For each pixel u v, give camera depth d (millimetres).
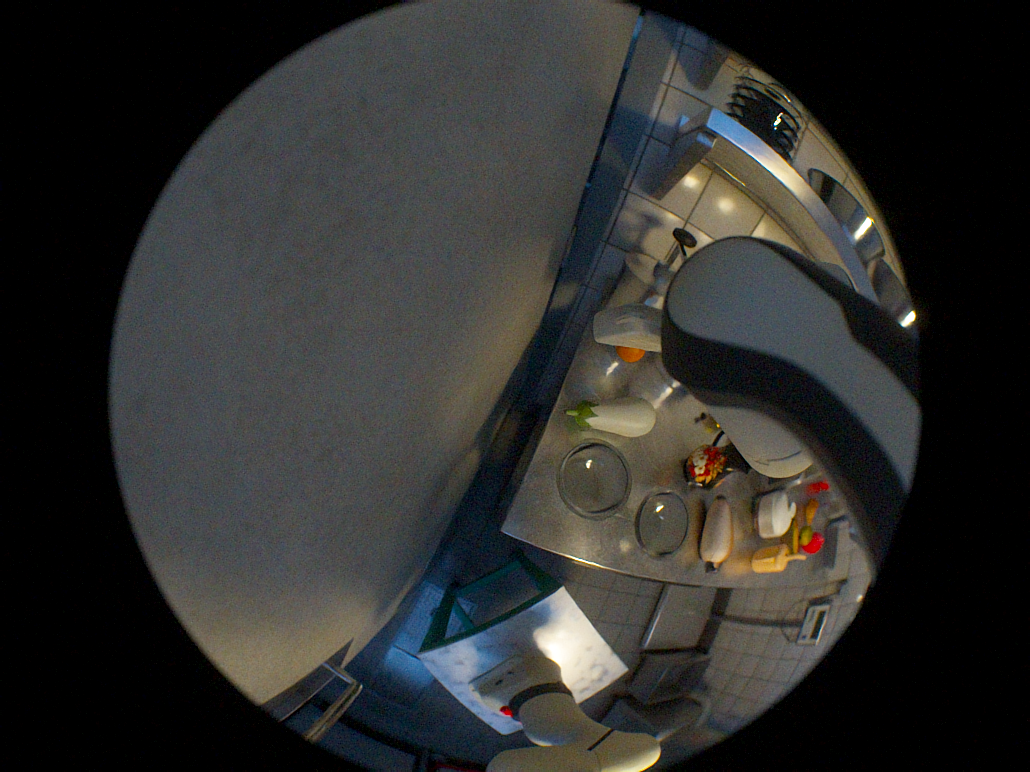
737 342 63
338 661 130
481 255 164
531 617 387
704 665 455
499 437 1298
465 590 768
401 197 70
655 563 325
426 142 58
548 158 161
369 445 134
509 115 80
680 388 514
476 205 120
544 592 450
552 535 341
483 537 1067
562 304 729
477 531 1078
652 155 285
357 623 190
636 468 415
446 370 209
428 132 55
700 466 370
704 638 697
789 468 85
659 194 317
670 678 515
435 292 134
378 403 128
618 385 504
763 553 289
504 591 938
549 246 355
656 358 547
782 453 80
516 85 61
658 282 377
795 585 368
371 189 55
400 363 134
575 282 645
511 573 991
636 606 922
